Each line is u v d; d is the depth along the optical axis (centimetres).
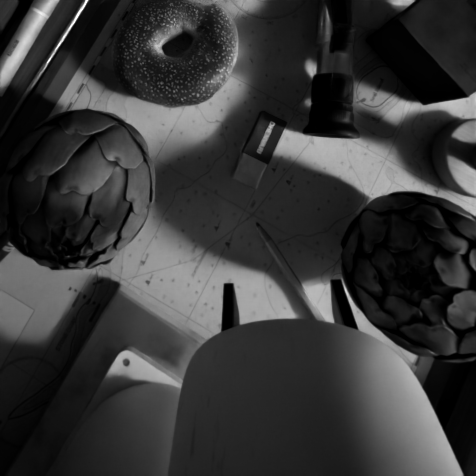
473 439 22.6
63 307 25.8
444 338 16.4
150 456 17.9
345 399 7.9
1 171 27.2
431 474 7.0
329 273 26.2
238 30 28.9
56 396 23.5
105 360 23.8
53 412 23.4
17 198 16.8
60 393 23.5
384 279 18.1
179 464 8.1
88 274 26.1
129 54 25.1
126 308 24.3
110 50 28.6
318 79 25.2
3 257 25.0
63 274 26.1
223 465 7.4
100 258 18.3
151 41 25.8
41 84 28.2
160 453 18.1
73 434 22.7
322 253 26.4
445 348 16.6
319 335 9.5
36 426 23.3
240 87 28.2
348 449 7.1
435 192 27.1
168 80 24.8
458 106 28.1
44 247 16.6
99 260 18.5
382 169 27.3
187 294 26.0
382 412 7.8
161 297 25.9
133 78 25.0
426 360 25.4
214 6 26.8
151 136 27.6
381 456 7.0
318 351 9.0
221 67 25.5
